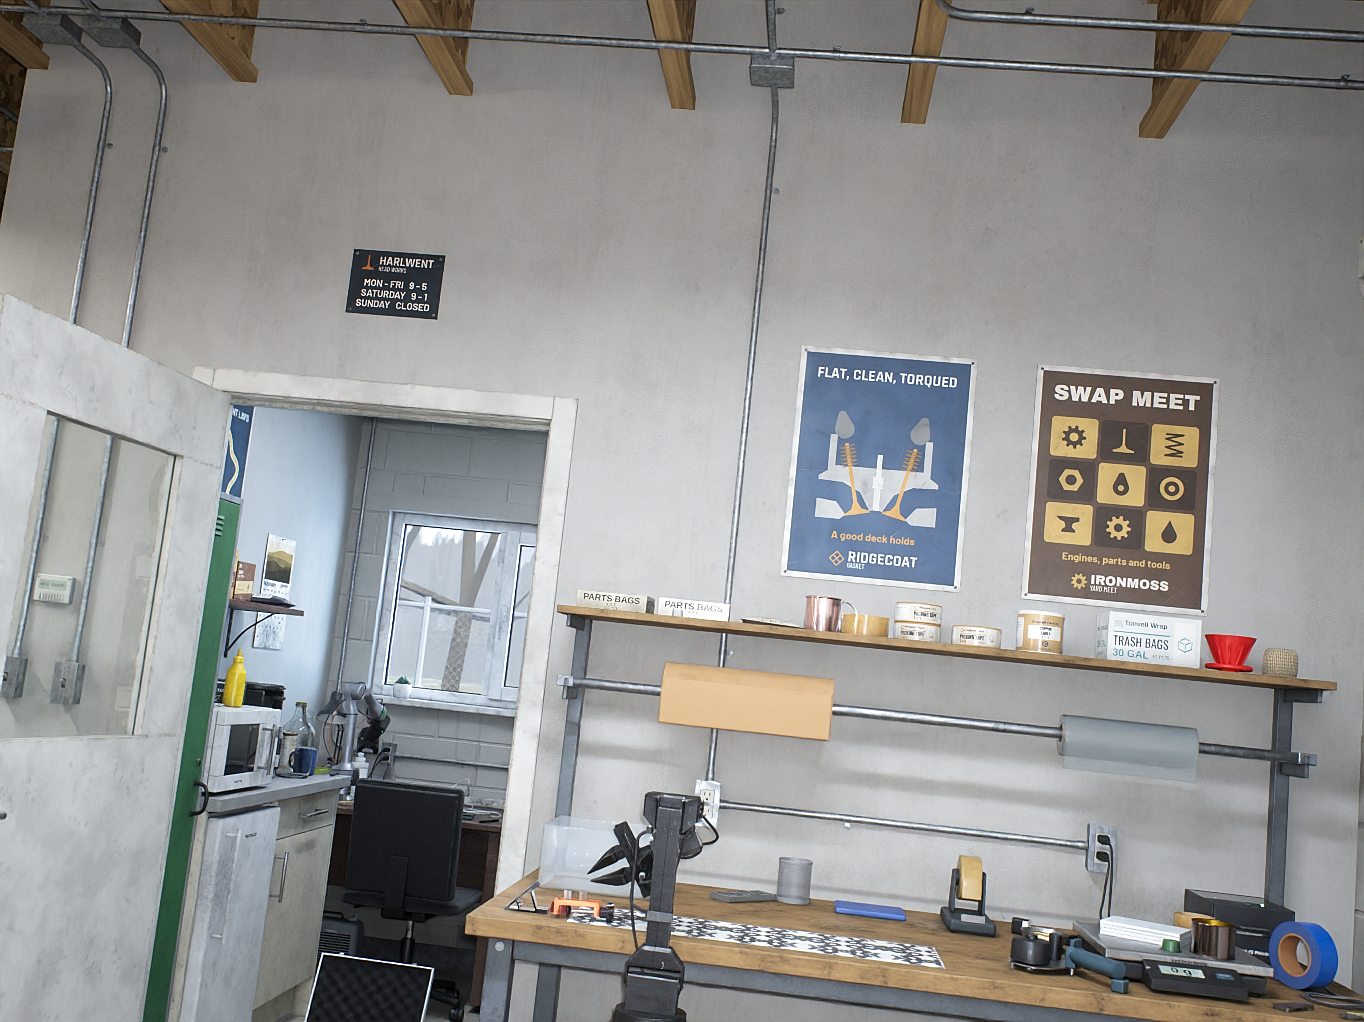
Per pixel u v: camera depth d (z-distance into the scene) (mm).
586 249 3562
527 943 2636
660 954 2314
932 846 3282
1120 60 3504
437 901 5167
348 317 3595
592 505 3469
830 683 3137
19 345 2751
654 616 3125
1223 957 2623
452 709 6152
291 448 5596
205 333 3624
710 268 3526
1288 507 3316
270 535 5453
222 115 3705
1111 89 3496
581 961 2622
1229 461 3344
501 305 3562
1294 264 3395
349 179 3647
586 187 3585
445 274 3587
